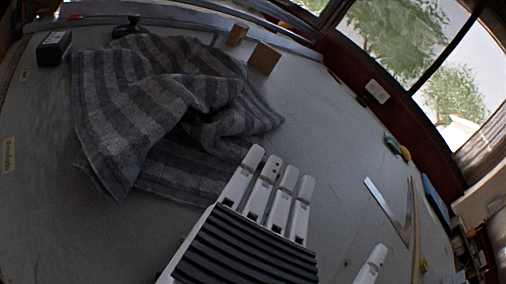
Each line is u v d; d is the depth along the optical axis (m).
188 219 0.167
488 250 0.603
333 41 1.191
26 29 0.133
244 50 0.549
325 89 0.736
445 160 0.862
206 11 0.706
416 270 0.283
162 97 0.172
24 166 0.090
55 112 0.139
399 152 0.743
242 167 0.171
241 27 0.473
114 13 0.295
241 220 0.106
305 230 0.139
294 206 0.160
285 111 0.407
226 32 0.562
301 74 0.689
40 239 0.074
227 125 0.213
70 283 0.073
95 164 0.110
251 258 0.085
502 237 0.476
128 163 0.128
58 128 0.134
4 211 0.056
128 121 0.151
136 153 0.133
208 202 0.185
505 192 0.499
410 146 1.034
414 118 0.968
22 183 0.082
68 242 0.091
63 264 0.078
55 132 0.130
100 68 0.208
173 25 0.425
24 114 0.107
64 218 0.099
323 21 1.218
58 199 0.103
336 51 1.212
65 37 0.162
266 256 0.089
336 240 0.242
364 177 0.415
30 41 0.143
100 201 0.129
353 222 0.287
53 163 0.115
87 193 0.125
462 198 0.775
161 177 0.173
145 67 0.257
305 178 0.182
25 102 0.112
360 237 0.271
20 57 0.120
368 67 1.092
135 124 0.151
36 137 0.111
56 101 0.145
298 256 0.100
